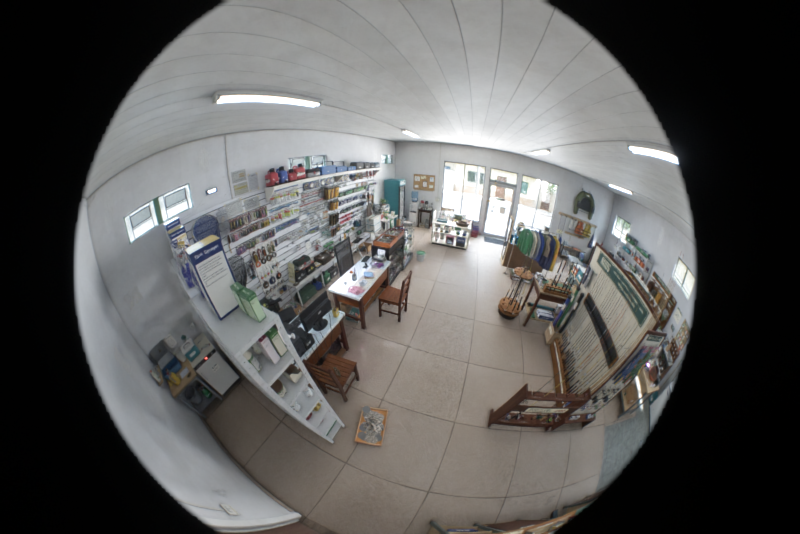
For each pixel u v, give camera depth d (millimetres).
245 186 2326
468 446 1534
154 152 739
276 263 3248
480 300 3894
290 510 670
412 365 2684
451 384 2357
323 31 392
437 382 2408
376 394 2286
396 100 1734
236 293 746
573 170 3825
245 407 1820
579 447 804
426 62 787
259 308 776
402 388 2361
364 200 5733
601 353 1218
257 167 2407
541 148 2795
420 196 7473
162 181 1050
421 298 4022
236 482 609
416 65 849
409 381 2453
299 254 3816
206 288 668
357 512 847
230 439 1303
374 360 2773
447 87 1198
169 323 1426
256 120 1643
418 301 3944
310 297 4017
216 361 1784
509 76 685
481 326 3266
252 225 2587
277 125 2208
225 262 752
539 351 2571
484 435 1616
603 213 4057
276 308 2860
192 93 402
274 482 995
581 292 2123
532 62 397
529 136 2216
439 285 4398
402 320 3500
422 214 7816
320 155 3667
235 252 2439
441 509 833
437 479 1216
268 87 893
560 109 796
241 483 656
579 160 2226
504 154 5296
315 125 2802
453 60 697
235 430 1456
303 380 1125
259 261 2902
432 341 3061
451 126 2999
